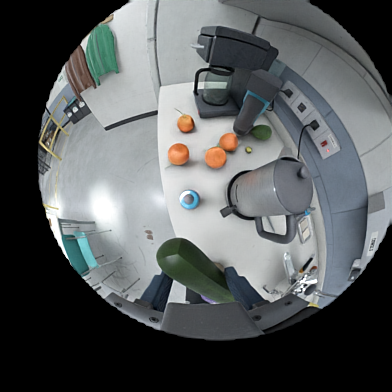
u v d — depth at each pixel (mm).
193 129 415
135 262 604
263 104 254
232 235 283
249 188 221
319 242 278
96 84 479
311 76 239
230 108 449
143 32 330
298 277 135
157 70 441
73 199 513
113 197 873
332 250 189
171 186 311
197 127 423
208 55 203
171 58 403
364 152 124
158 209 993
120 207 859
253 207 213
